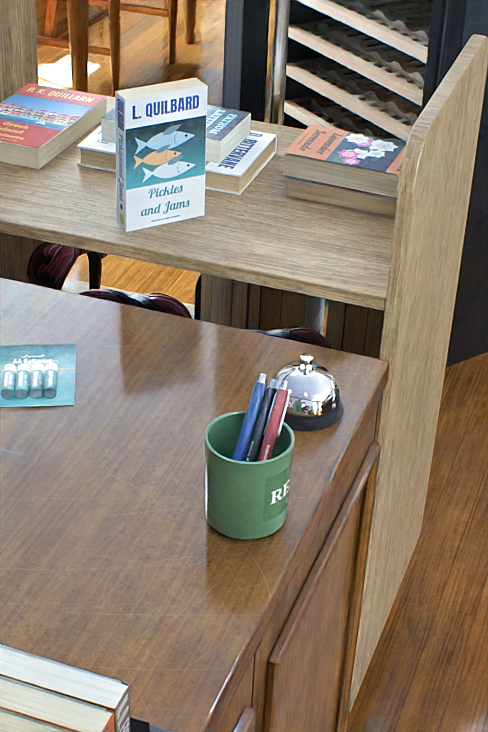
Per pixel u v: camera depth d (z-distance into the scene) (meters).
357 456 1.436
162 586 1.175
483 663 2.147
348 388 1.449
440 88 1.560
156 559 1.205
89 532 1.233
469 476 2.565
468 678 2.118
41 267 2.014
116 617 1.140
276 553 1.218
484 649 2.174
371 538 1.734
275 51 1.962
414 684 2.103
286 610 1.249
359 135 1.787
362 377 1.469
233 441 1.256
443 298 1.877
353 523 1.511
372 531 1.727
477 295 2.824
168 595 1.166
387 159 1.724
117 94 1.568
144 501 1.274
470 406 2.765
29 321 1.540
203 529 1.243
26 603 1.150
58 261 2.019
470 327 2.865
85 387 1.431
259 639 1.157
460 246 1.933
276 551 1.221
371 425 1.479
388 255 1.625
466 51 1.674
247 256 1.608
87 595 1.162
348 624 1.638
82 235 1.638
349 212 1.719
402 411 1.734
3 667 0.849
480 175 2.640
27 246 2.147
